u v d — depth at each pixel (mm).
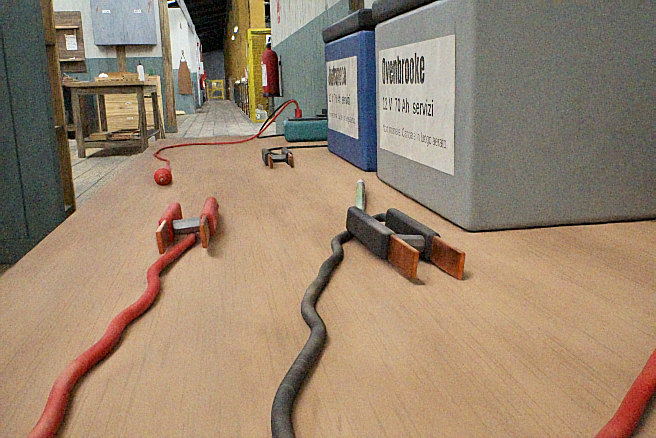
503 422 185
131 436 184
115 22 9644
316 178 671
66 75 9953
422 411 193
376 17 594
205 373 223
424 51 467
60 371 228
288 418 181
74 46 9872
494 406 195
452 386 208
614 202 424
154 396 207
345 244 394
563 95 403
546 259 349
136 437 183
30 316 285
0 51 2580
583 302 281
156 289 302
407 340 246
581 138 411
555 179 414
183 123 12969
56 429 184
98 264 366
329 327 261
